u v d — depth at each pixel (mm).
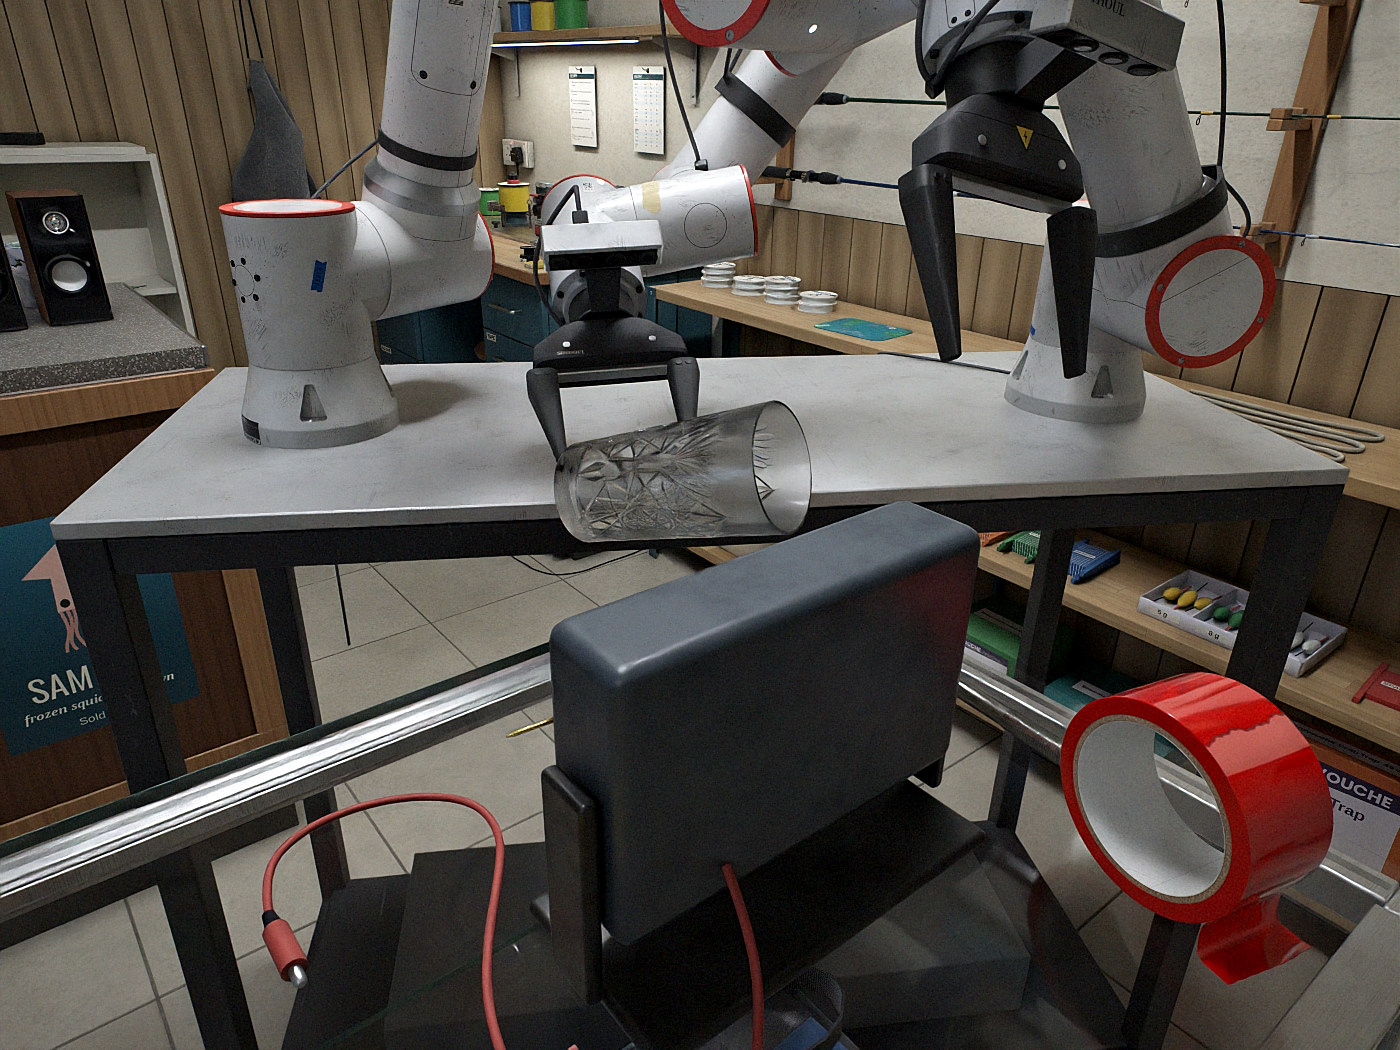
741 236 831
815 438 961
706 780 350
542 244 701
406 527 797
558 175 3288
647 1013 370
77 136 2731
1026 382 1051
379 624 2479
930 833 461
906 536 406
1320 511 922
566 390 1097
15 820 1478
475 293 1050
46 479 1348
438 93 882
